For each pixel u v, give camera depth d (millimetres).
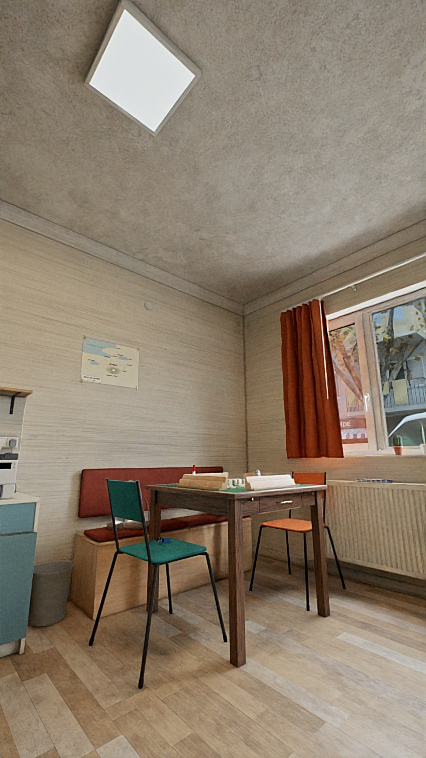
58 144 1926
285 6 1345
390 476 2525
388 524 2369
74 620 1955
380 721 1188
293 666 1509
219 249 2885
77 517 2377
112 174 2128
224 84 1623
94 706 1267
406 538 2272
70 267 2670
